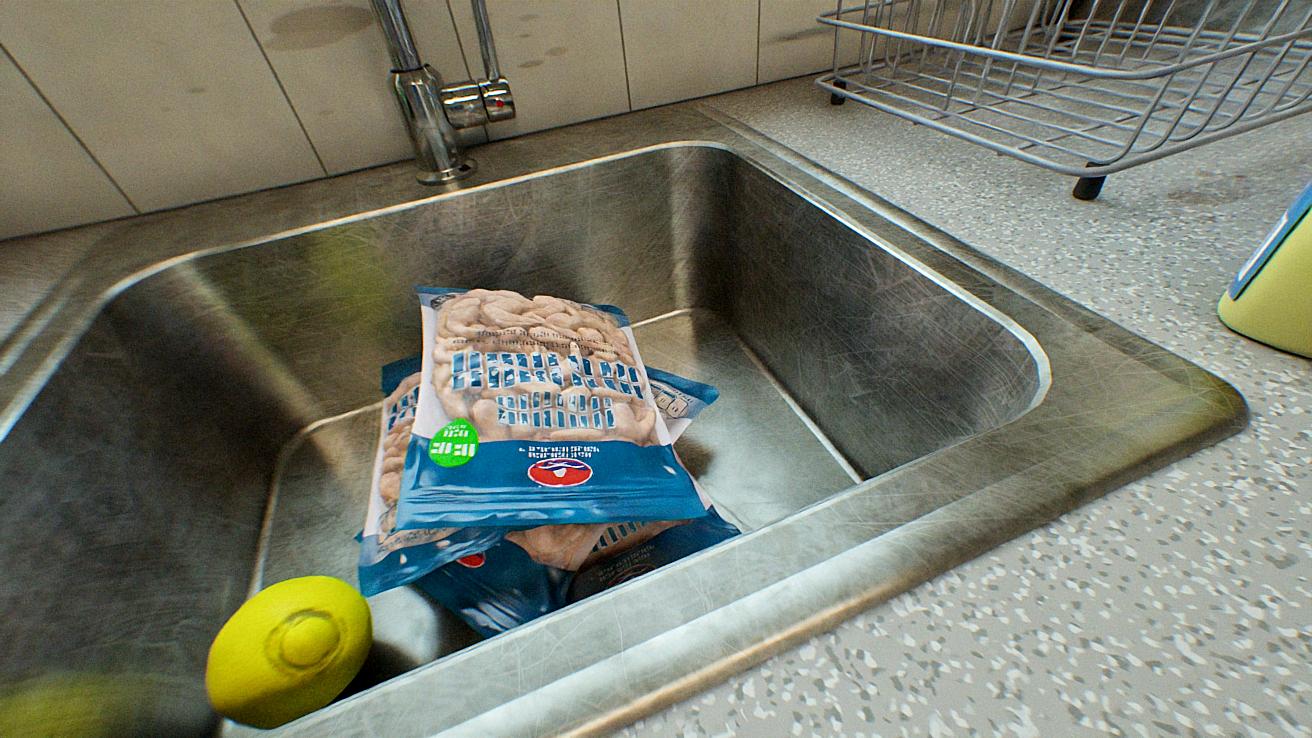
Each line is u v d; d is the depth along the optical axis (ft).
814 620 0.512
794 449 1.392
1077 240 0.988
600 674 0.493
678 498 1.043
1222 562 0.530
